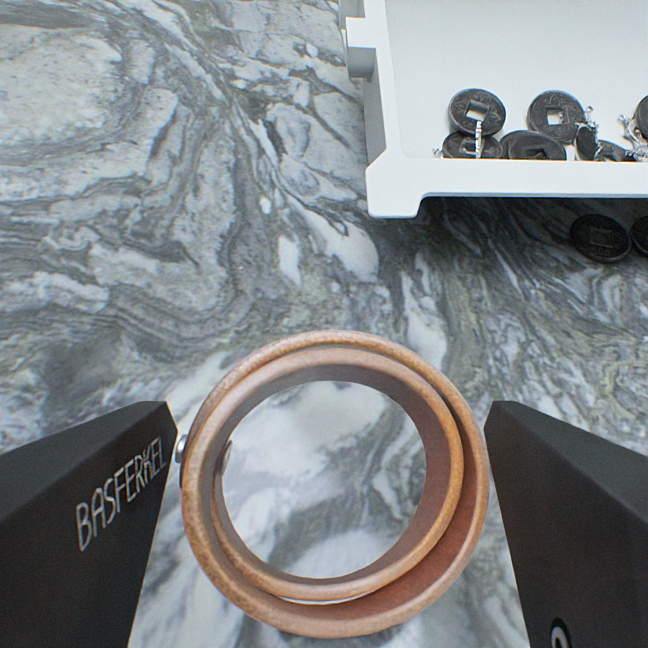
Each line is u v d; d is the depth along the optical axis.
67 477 0.069
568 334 0.212
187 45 0.273
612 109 0.270
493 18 0.246
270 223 0.222
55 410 0.173
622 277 0.230
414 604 0.115
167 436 0.110
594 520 0.073
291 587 0.116
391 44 0.245
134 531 0.092
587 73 0.264
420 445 0.181
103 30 0.271
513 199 0.246
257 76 0.268
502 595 0.161
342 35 0.225
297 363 0.107
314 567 0.159
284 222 0.223
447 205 0.239
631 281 0.230
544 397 0.196
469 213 0.238
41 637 0.063
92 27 0.272
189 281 0.203
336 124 0.257
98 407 0.175
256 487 0.168
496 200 0.244
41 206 0.212
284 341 0.113
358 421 0.183
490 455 0.122
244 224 0.220
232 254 0.212
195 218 0.218
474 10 0.242
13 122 0.233
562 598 0.083
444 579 0.118
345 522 0.166
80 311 0.191
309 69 0.276
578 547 0.077
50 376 0.178
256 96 0.260
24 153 0.225
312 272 0.212
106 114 0.242
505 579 0.163
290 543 0.161
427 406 0.122
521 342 0.207
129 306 0.195
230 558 0.112
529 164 0.179
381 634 0.152
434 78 0.253
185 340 0.190
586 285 0.225
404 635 0.152
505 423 0.111
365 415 0.184
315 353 0.109
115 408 0.175
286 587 0.115
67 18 0.273
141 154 0.232
